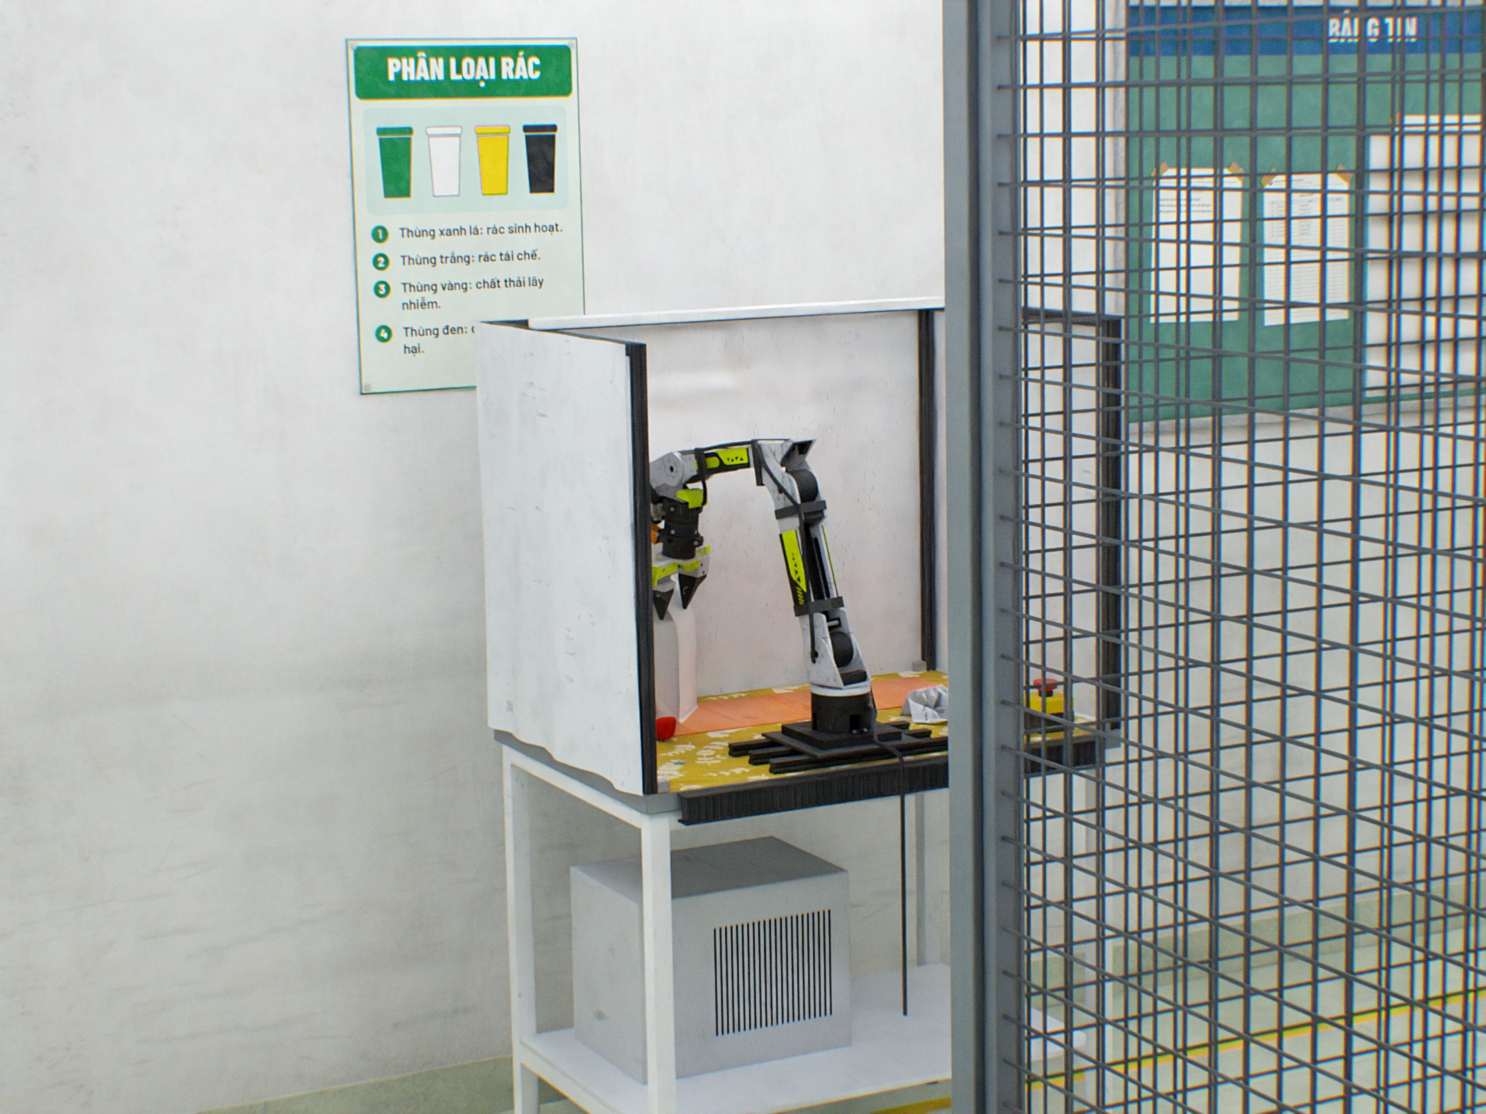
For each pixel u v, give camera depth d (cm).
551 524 436.0
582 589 427.4
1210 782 321.6
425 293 477.4
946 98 295.6
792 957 458.3
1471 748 235.5
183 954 473.2
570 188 487.2
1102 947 317.4
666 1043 424.1
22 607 453.2
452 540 486.0
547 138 484.0
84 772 461.3
